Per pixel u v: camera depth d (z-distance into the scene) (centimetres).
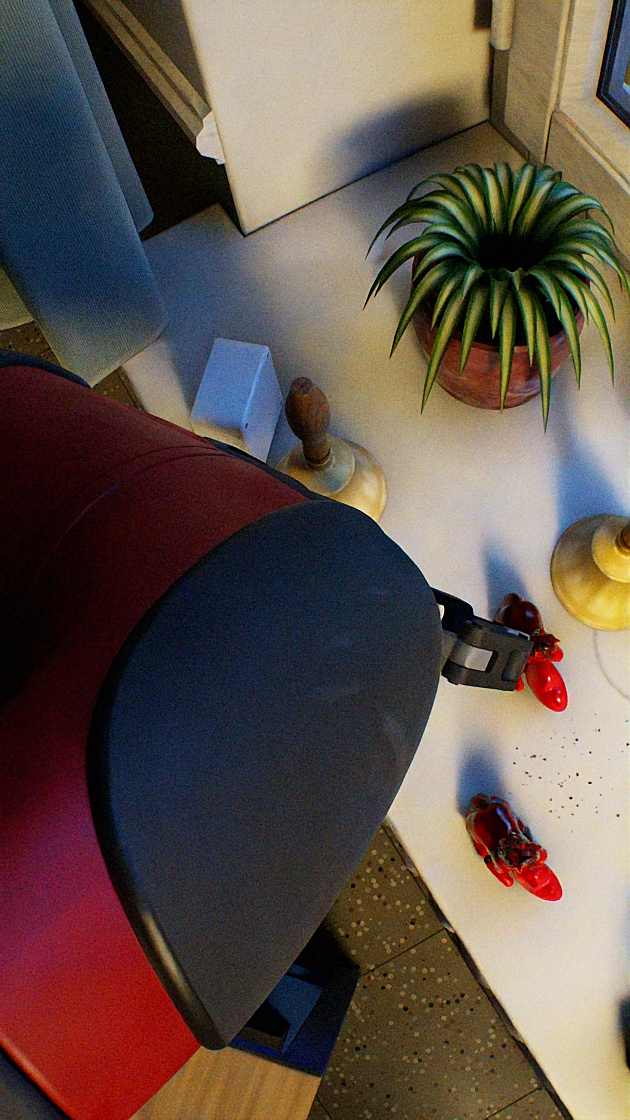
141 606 16.3
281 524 17.9
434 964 132.8
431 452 67.8
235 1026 15.2
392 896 136.6
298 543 17.7
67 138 47.7
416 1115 125.6
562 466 66.6
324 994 104.4
